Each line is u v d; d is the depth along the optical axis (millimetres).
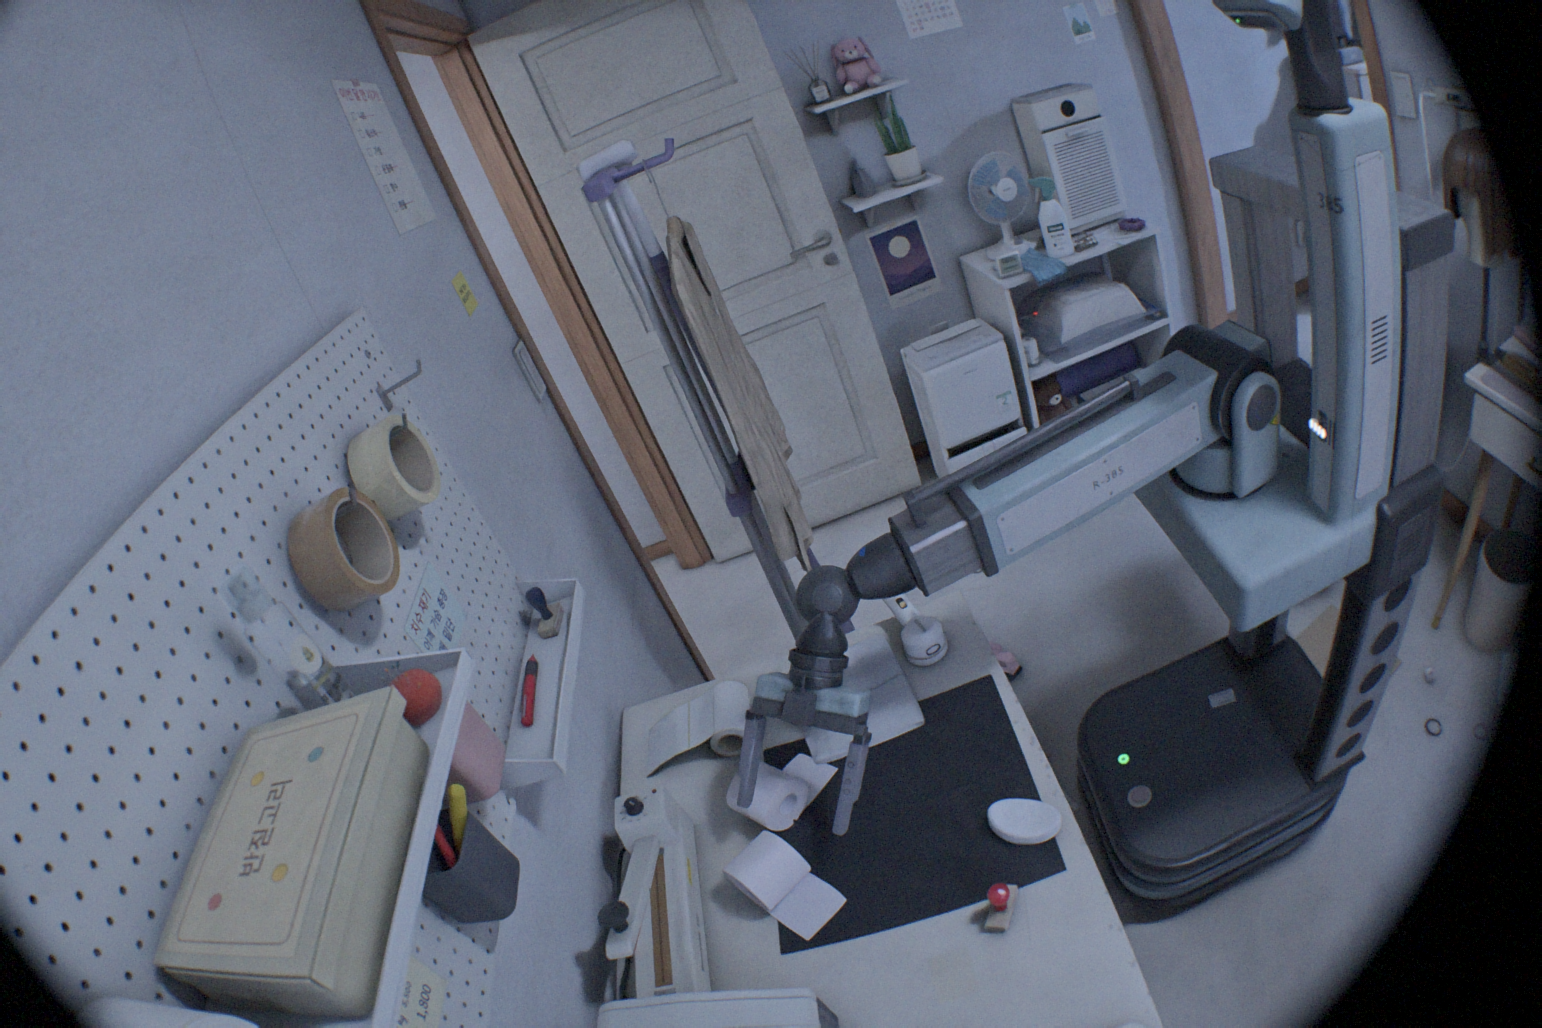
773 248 2343
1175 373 785
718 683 1134
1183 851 973
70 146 435
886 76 2282
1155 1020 474
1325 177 495
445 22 1794
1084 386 2667
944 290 2624
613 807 1085
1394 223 484
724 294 2409
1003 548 803
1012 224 2520
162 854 325
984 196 2341
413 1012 453
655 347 2466
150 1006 209
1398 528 623
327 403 742
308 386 715
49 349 392
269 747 416
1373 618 717
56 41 411
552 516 1366
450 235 1359
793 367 2521
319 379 740
